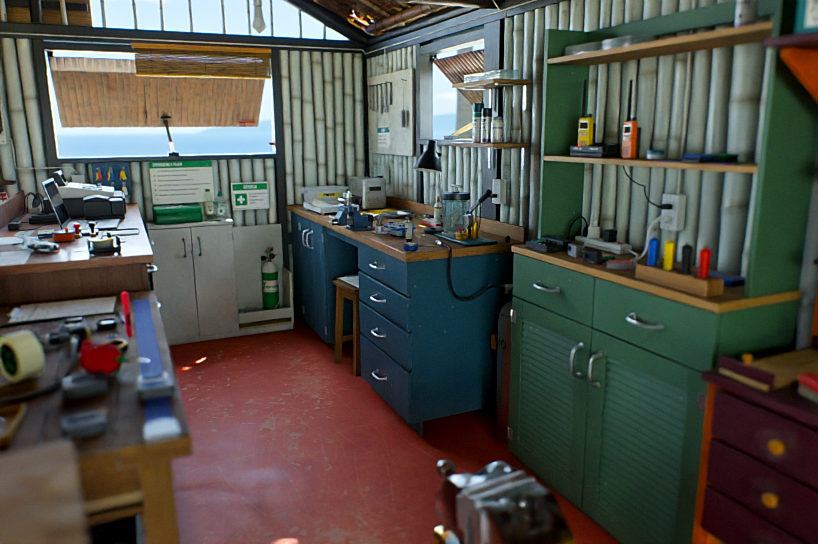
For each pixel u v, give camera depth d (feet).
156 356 5.460
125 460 3.917
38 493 2.765
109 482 4.057
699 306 5.588
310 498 8.069
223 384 11.741
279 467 8.820
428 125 12.970
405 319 9.293
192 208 13.534
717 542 5.486
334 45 14.946
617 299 6.557
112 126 14.878
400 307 9.423
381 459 9.013
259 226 14.952
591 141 7.630
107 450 3.867
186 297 13.715
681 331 5.828
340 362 12.778
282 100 14.750
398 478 8.517
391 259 9.564
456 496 5.156
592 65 8.044
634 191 7.730
